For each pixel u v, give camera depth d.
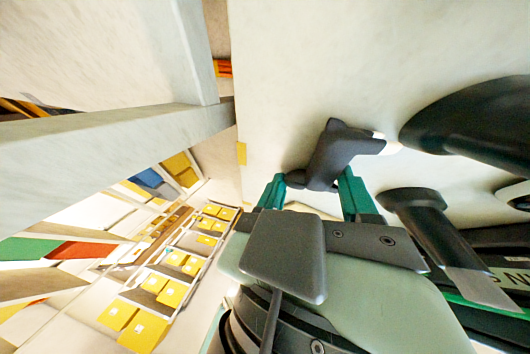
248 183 0.217
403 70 0.066
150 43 0.078
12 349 0.649
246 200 0.290
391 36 0.058
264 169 0.171
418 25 0.054
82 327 1.456
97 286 1.771
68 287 0.766
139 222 2.487
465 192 0.118
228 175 1.639
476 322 0.132
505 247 0.134
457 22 0.051
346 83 0.076
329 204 0.204
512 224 0.136
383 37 0.059
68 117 0.058
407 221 0.119
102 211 1.850
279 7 0.060
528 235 0.123
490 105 0.055
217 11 0.247
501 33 0.051
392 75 0.068
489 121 0.054
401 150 0.101
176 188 1.355
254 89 0.092
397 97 0.075
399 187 0.134
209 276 1.956
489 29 0.051
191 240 2.360
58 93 0.140
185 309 1.663
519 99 0.051
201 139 0.114
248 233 0.082
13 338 1.156
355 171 0.132
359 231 0.056
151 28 0.072
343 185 0.093
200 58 0.086
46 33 0.090
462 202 0.128
